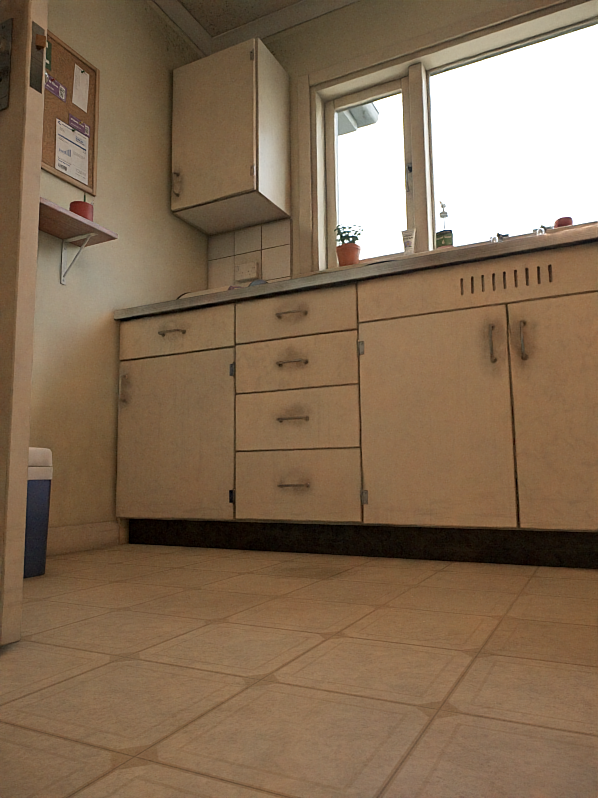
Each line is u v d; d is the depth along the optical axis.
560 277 1.620
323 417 1.899
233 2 2.774
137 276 2.470
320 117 2.780
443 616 1.082
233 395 2.064
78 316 2.174
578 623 1.021
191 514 2.092
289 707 0.672
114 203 2.378
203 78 2.660
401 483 1.762
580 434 1.558
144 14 2.623
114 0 2.458
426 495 1.724
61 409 2.078
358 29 2.684
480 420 1.677
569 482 1.558
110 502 2.253
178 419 2.161
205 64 2.663
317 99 2.763
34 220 0.987
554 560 1.618
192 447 2.120
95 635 0.985
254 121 2.512
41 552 1.589
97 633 0.997
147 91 2.607
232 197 2.542
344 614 1.108
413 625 1.022
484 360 1.689
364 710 0.661
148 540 2.254
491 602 1.192
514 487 1.619
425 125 2.543
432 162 2.563
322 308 1.941
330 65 2.731
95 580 1.501
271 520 1.968
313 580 1.461
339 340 1.902
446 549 1.751
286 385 1.972
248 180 2.489
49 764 0.547
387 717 0.641
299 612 1.128
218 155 2.576
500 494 1.633
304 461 1.914
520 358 1.646
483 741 0.581
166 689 0.733
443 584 1.387
